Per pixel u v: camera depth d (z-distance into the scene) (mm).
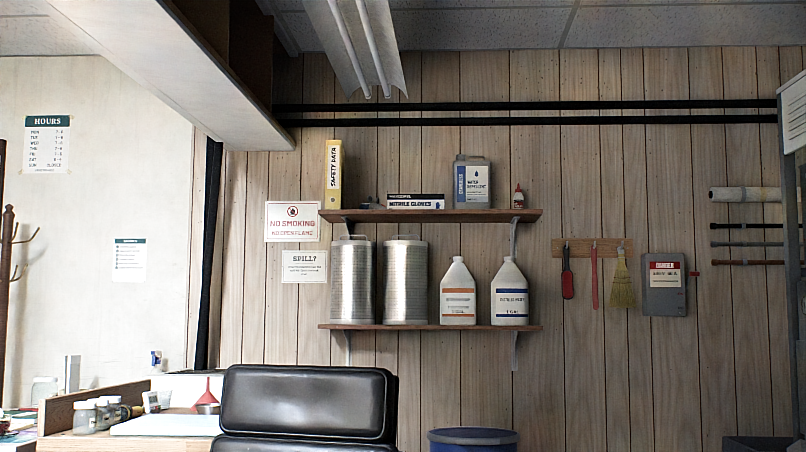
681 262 3626
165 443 2227
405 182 3837
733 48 3816
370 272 3607
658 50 3837
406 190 3833
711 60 3815
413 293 3547
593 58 3851
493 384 3704
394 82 3612
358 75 3330
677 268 3624
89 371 3825
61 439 2245
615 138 3800
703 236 3723
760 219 3716
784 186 2954
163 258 3867
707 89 3801
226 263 3845
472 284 3540
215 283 3837
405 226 3813
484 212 3467
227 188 3887
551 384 3688
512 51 3879
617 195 3769
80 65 4005
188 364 3800
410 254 3562
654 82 3820
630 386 3665
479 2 3314
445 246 3791
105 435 2285
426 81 3888
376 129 3876
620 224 3753
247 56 3387
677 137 3783
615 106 3752
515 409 3685
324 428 1900
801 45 3791
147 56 2506
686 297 3696
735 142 3764
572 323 3714
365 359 3752
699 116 3722
